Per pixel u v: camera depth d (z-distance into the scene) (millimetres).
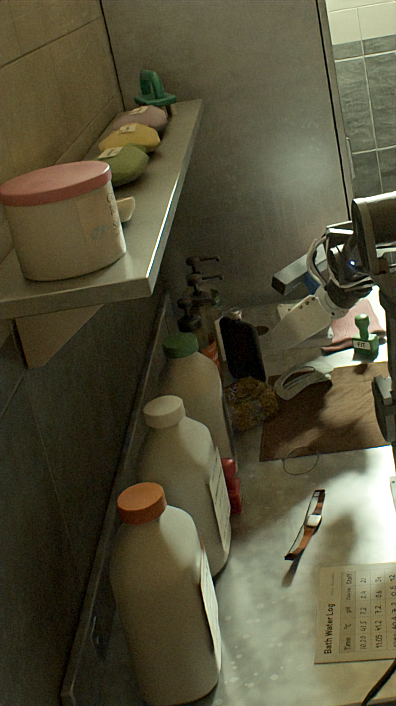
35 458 929
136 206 1040
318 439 1362
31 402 946
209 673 924
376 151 2835
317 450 1331
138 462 1081
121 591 880
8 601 795
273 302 1948
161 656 899
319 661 947
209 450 1107
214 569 1097
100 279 816
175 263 1914
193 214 1883
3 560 799
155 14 1761
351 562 1089
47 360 946
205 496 1076
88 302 808
